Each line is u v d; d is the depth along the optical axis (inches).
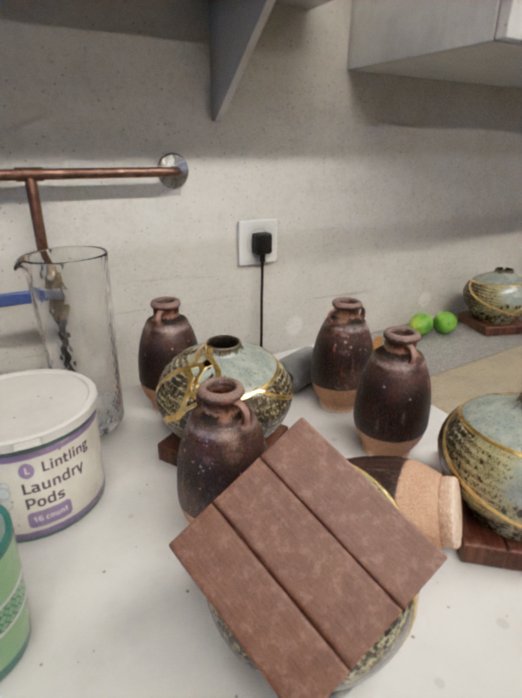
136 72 27.05
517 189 48.32
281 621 10.34
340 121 34.98
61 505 17.84
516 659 13.81
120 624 14.73
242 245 34.10
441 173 42.09
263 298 37.14
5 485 16.51
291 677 9.85
